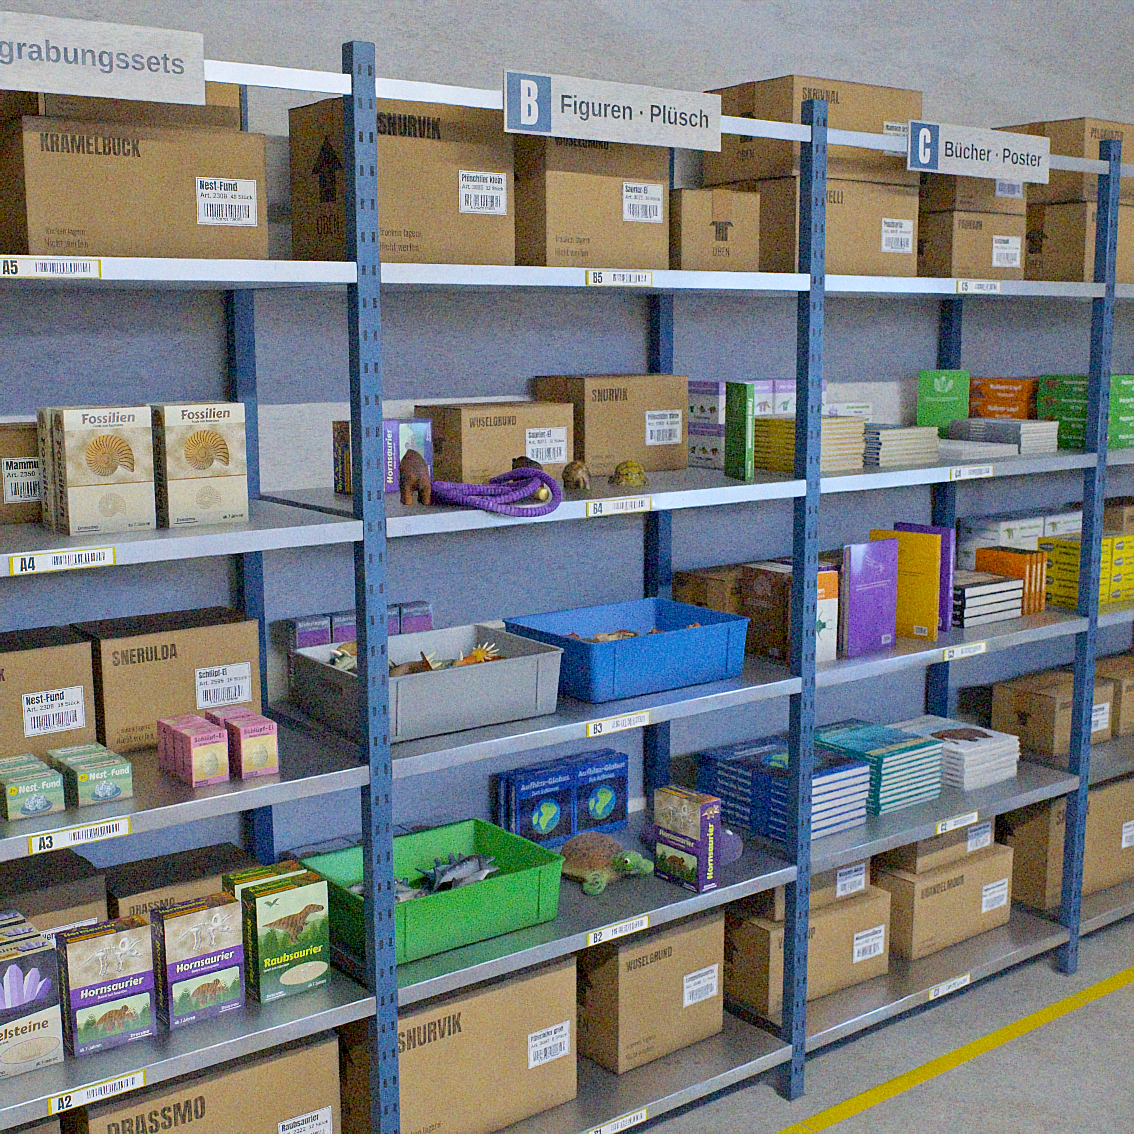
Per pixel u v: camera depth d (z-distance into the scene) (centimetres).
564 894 294.1
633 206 277.8
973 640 337.1
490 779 320.8
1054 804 383.4
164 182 222.0
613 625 318.2
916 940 357.2
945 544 343.8
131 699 249.1
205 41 261.8
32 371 251.0
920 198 345.9
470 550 310.1
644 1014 305.9
